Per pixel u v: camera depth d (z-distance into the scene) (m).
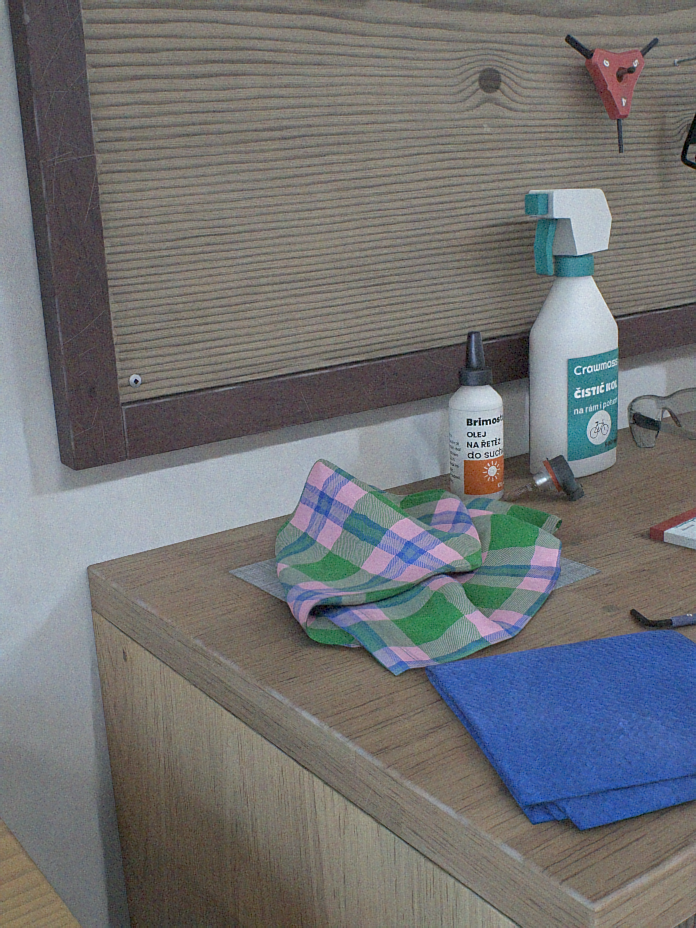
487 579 0.756
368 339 0.917
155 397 0.819
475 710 0.574
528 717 0.565
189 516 0.879
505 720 0.563
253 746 0.654
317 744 0.589
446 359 0.958
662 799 0.491
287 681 0.632
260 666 0.652
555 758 0.526
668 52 1.054
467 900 0.501
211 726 0.699
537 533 0.786
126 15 0.749
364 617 0.692
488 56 0.931
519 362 1.008
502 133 0.956
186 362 0.826
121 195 0.772
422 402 0.992
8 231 0.755
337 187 0.871
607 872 0.451
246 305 0.845
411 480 1.002
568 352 0.947
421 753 0.549
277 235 0.849
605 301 1.068
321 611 0.712
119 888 0.907
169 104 0.779
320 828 0.605
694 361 1.199
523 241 0.993
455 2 0.902
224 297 0.833
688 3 1.057
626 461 1.027
